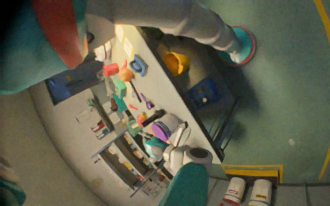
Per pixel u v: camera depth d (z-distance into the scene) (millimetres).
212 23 207
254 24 511
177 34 185
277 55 556
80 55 63
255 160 1364
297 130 742
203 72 925
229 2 480
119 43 364
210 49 882
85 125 1393
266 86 773
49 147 702
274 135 968
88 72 1823
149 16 100
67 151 1020
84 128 1368
